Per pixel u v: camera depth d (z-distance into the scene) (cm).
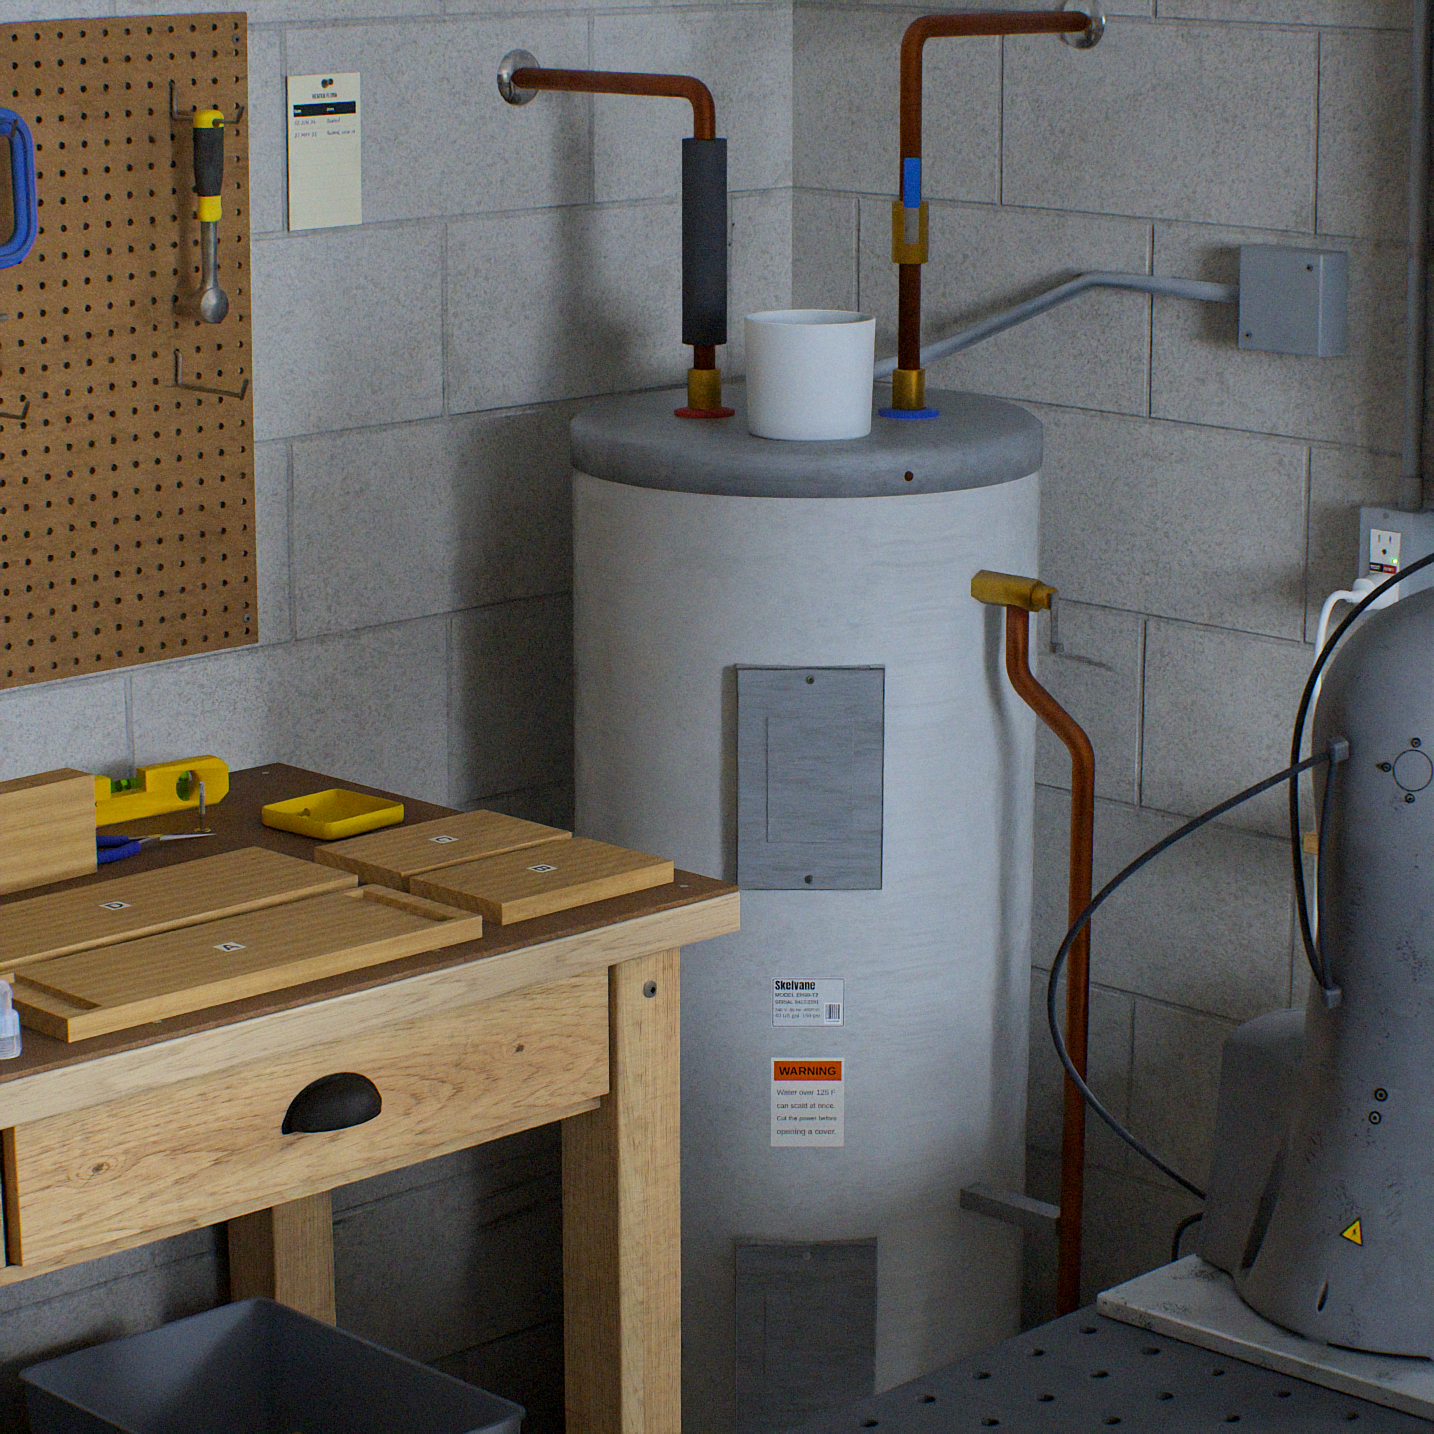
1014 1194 366.8
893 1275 366.3
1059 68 382.1
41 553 345.6
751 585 350.5
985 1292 374.4
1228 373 372.9
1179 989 389.7
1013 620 353.0
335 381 370.6
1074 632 392.6
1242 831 380.6
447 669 387.0
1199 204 372.1
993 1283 375.4
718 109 401.9
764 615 350.8
